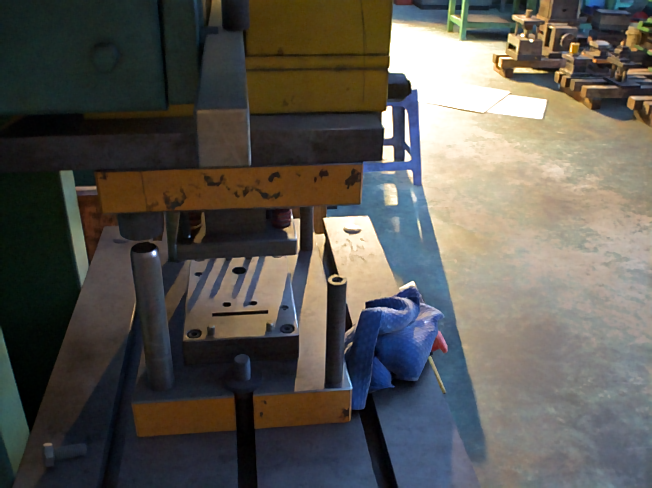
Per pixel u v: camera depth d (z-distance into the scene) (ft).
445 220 9.459
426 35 21.428
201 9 1.534
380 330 2.242
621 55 14.470
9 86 1.378
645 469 5.412
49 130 1.627
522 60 16.532
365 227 3.413
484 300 7.642
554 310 7.486
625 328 7.197
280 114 1.770
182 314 2.435
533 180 10.842
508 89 15.803
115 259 3.072
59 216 2.665
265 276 2.482
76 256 2.788
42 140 1.591
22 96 1.392
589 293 7.817
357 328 2.231
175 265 2.745
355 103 1.781
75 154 1.618
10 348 2.937
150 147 1.635
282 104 1.756
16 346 2.936
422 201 10.013
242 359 2.069
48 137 1.589
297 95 1.750
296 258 2.818
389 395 2.290
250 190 1.726
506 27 20.850
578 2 17.594
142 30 1.360
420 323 2.527
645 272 8.279
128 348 2.540
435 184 10.598
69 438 2.074
